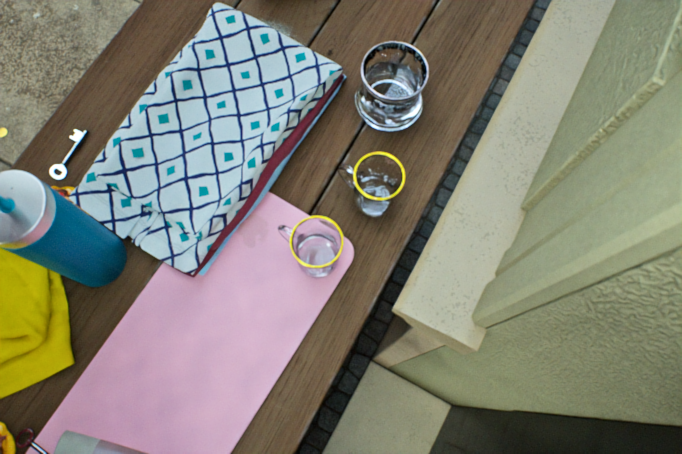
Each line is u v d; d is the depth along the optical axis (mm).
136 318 655
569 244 351
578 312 382
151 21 785
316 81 701
